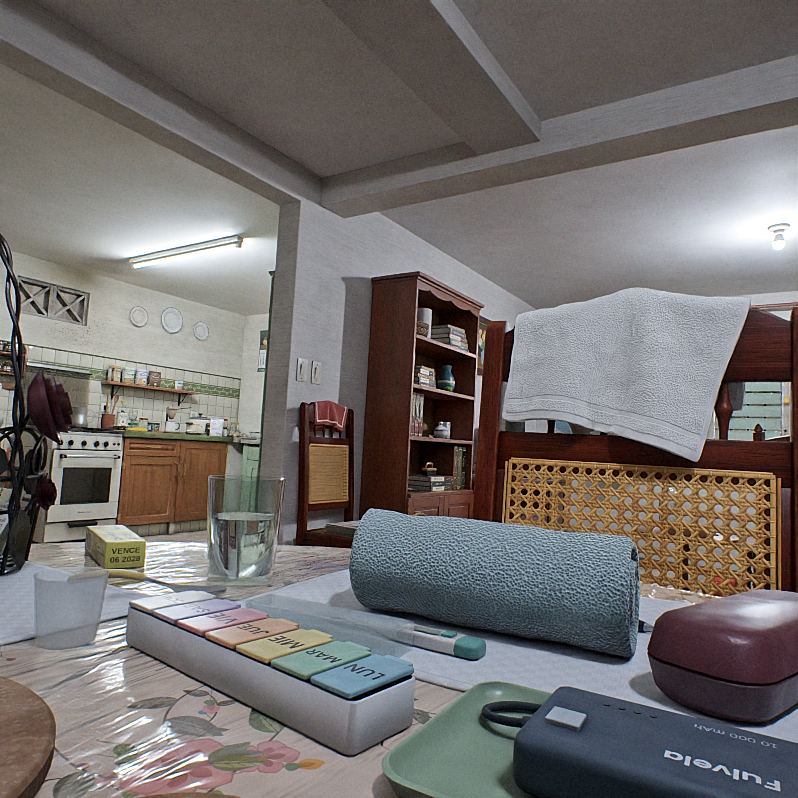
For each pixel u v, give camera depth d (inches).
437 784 8.89
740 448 28.76
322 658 11.30
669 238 148.71
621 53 81.98
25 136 114.82
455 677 13.19
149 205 146.08
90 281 211.69
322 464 121.47
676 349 30.27
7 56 78.57
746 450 28.64
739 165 110.70
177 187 134.54
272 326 121.16
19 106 104.16
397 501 130.16
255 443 230.88
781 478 27.82
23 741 8.80
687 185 119.82
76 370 206.12
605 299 32.34
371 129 105.28
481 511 33.58
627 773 7.97
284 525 116.56
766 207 127.92
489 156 104.43
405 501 129.14
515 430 187.77
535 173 105.57
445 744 10.08
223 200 140.46
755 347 29.19
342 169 121.23
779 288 184.94
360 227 136.64
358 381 136.12
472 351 158.24
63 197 144.06
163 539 202.05
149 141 114.07
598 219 139.35
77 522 183.93
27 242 180.82
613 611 14.39
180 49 86.35
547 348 33.17
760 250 153.46
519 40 80.53
